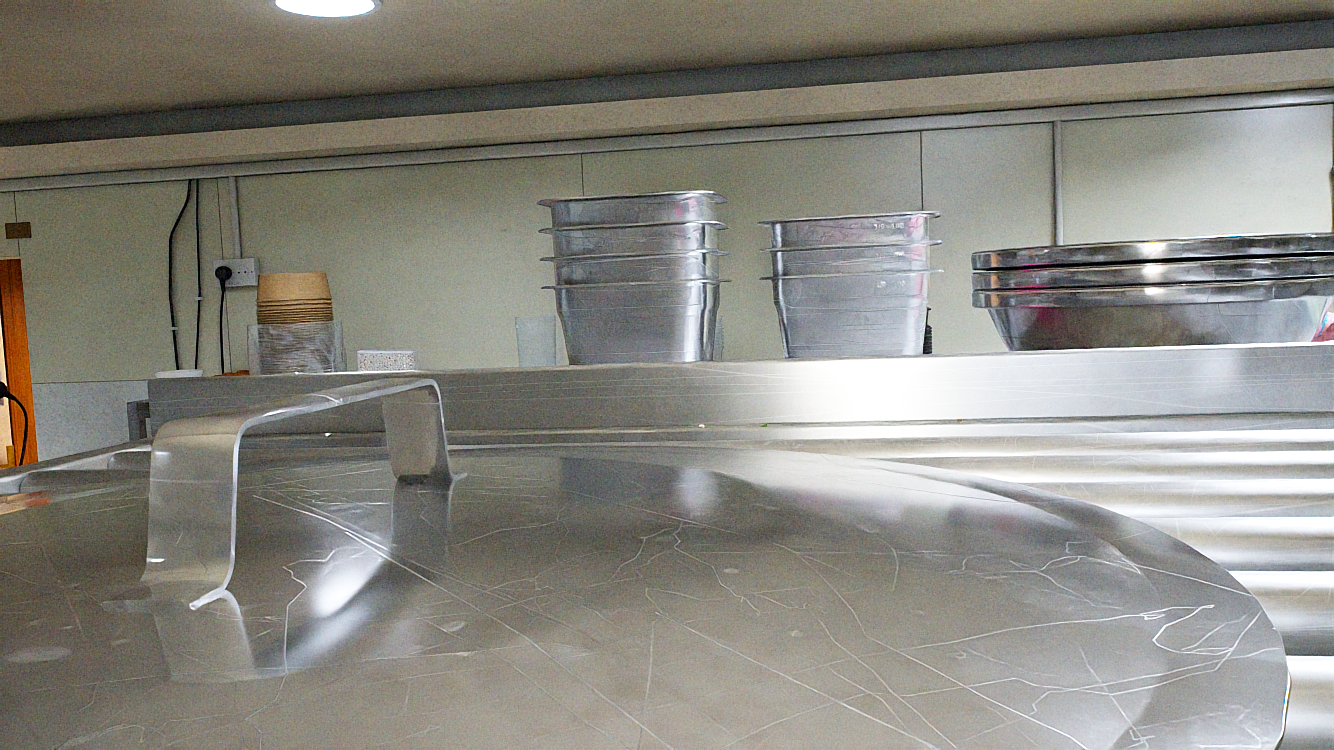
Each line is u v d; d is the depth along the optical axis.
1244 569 0.269
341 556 0.205
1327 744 0.167
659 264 1.022
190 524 0.189
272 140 2.818
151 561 0.190
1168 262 0.591
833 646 0.157
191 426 0.194
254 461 0.493
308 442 0.543
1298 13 2.406
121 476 0.447
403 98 2.876
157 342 3.087
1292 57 2.387
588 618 0.164
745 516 0.231
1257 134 2.546
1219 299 0.587
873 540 0.215
